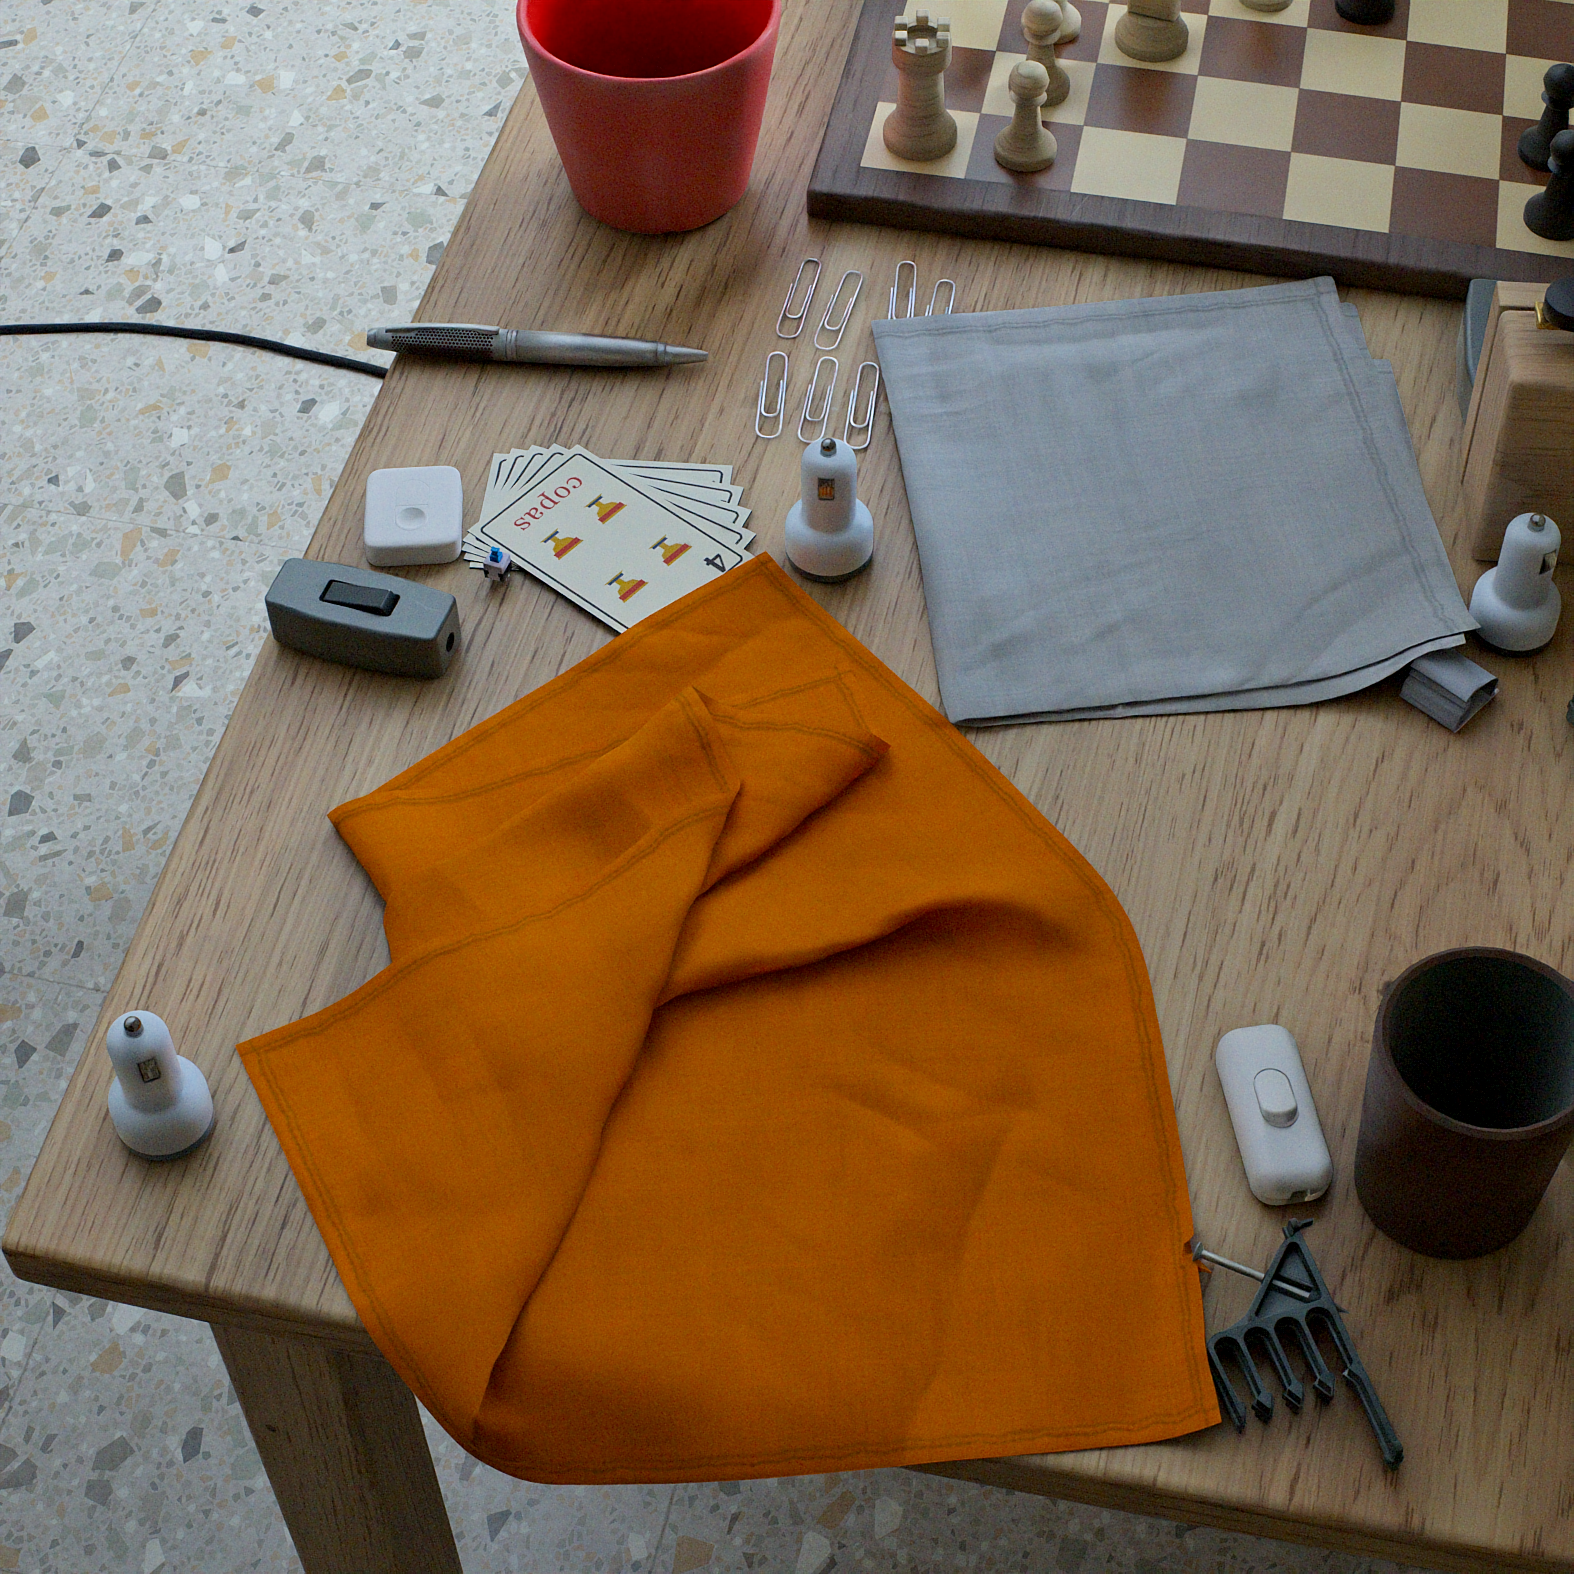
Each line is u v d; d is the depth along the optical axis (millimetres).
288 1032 1018
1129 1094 1000
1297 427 1187
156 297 2343
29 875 1993
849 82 1304
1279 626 1123
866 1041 1014
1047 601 1131
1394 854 1062
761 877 1056
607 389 1209
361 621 1102
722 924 1032
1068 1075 1005
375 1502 1171
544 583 1144
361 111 2482
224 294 2344
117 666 2106
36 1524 1703
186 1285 960
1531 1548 898
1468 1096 986
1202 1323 936
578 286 1247
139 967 1036
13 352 2307
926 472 1167
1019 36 1324
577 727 1099
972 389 1200
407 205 2406
